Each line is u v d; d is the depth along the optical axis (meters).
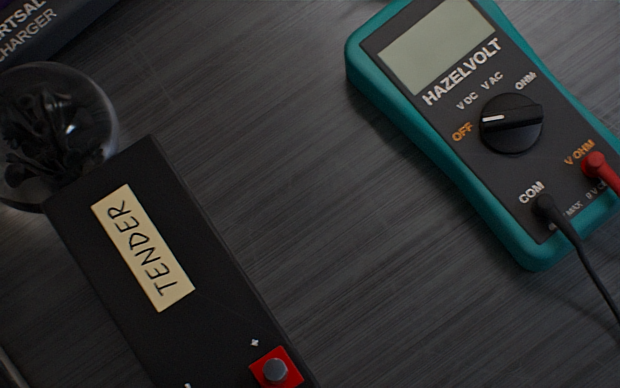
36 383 0.862
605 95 0.889
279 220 0.879
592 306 0.857
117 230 0.784
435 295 0.863
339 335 0.860
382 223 0.876
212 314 0.771
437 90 0.857
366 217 0.877
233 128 0.895
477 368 0.852
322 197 0.881
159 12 0.916
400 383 0.852
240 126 0.895
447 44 0.863
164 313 0.772
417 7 0.871
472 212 0.875
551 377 0.848
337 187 0.883
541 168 0.843
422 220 0.875
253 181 0.886
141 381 0.859
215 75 0.904
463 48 0.862
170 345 0.768
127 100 0.903
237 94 0.900
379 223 0.876
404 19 0.869
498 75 0.858
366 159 0.886
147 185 0.790
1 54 0.871
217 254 0.779
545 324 0.856
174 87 0.903
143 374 0.860
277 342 0.766
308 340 0.860
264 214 0.881
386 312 0.862
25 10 0.877
